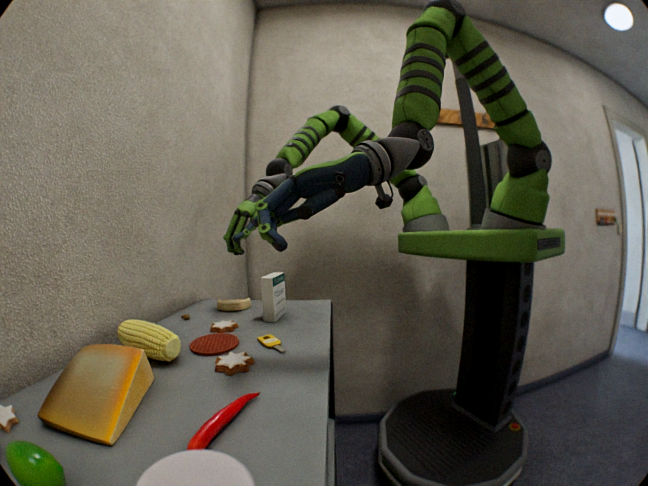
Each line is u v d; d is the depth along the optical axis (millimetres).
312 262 1150
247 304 598
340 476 796
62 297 250
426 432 764
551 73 1084
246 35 1019
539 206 455
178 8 454
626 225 1076
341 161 309
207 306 607
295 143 678
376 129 1128
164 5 394
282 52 1127
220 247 869
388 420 869
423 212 816
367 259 1144
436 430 763
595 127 1082
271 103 1136
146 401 203
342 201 1140
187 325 459
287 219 335
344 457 911
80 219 296
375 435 1048
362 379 1159
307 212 331
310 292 1154
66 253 265
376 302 1148
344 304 1152
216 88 784
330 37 1119
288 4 1110
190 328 443
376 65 1118
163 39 439
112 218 373
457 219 1129
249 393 248
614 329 1095
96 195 330
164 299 528
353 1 1101
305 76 1128
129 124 396
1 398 84
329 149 1136
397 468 616
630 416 462
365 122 1128
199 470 84
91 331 300
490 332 768
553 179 1108
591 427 606
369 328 1152
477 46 370
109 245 365
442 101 1115
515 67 1094
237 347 371
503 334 716
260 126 1140
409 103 332
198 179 711
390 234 1139
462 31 367
